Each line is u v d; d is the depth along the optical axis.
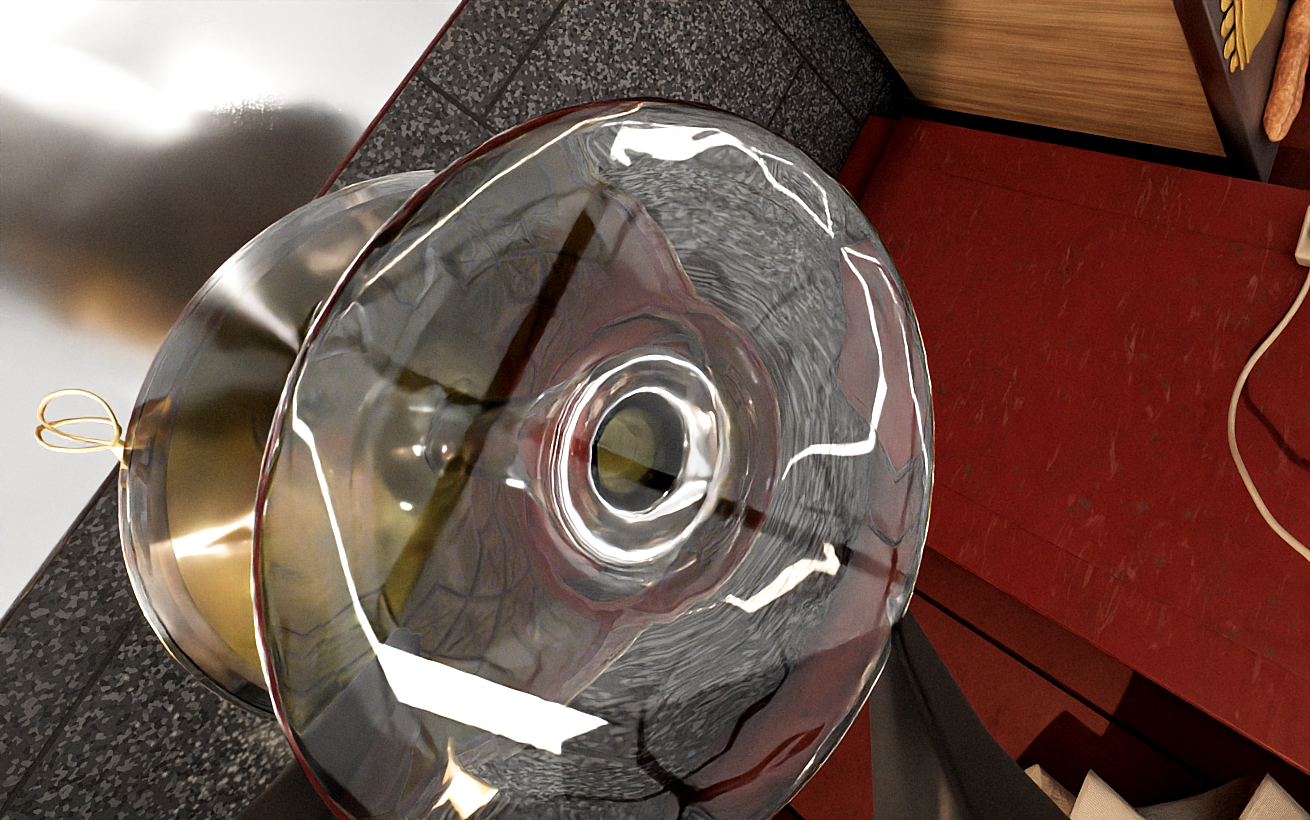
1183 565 0.957
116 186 0.227
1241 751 0.953
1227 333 1.069
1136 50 1.150
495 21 1.075
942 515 1.129
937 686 0.095
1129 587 0.974
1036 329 1.204
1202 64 1.082
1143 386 1.086
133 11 0.226
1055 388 1.144
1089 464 1.068
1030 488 1.089
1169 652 0.922
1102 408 1.098
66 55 0.217
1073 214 1.275
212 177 0.243
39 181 0.216
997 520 1.090
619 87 1.223
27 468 0.220
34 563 0.224
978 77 1.433
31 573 0.223
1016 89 1.402
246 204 0.250
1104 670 1.061
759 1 1.407
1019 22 1.234
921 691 0.095
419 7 0.280
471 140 1.070
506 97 1.098
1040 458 1.103
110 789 0.866
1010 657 1.122
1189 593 0.940
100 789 0.859
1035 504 1.075
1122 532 1.007
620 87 1.225
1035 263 1.262
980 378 1.207
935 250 1.368
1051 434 1.113
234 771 0.949
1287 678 0.860
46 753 0.824
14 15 0.209
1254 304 1.072
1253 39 1.085
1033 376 1.168
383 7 0.272
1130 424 1.069
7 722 0.800
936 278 1.337
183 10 0.234
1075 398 1.122
